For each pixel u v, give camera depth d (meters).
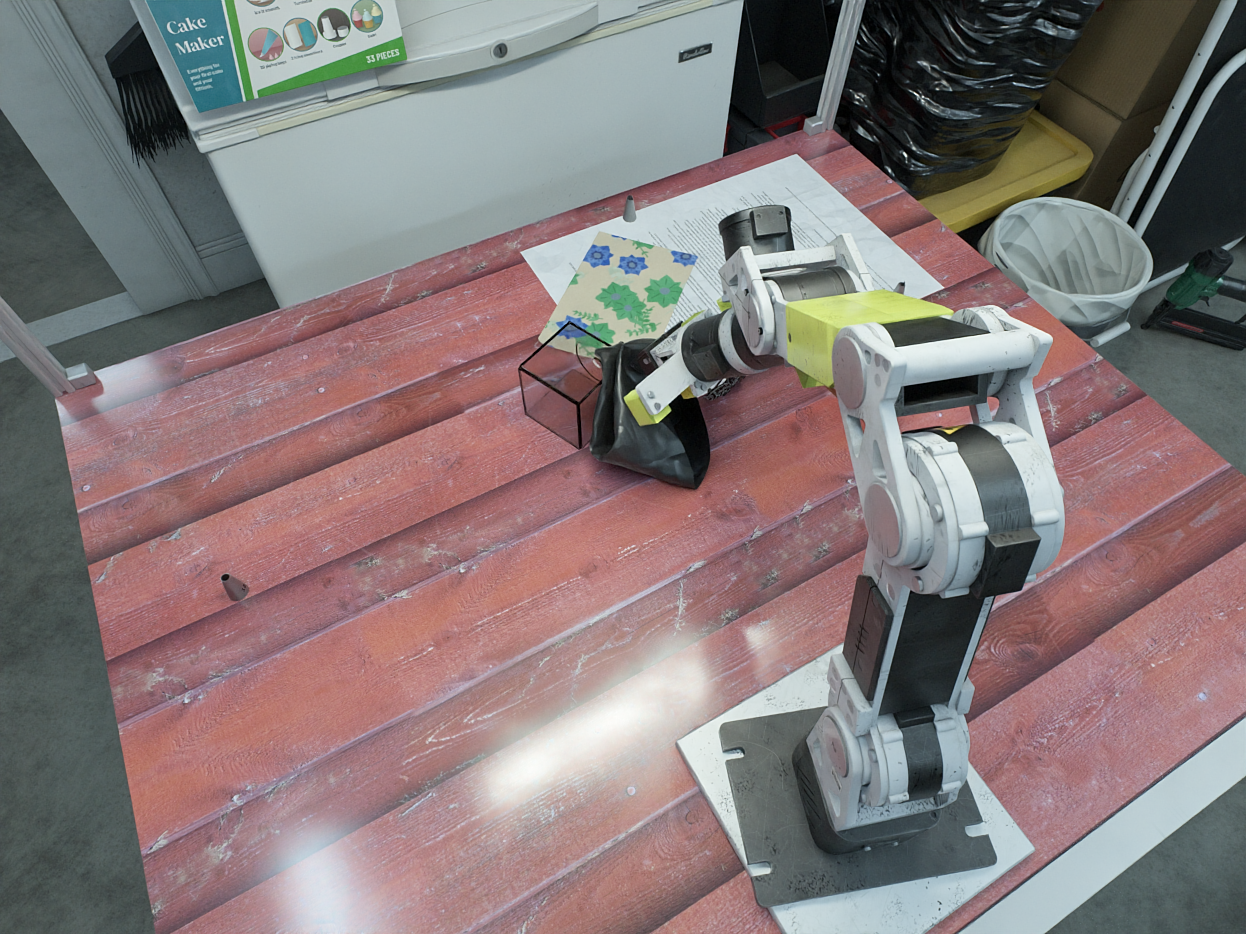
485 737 0.641
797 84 1.597
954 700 0.478
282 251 1.190
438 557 0.732
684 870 0.588
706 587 0.719
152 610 0.699
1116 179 1.921
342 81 1.047
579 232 0.994
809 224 1.009
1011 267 1.549
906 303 0.448
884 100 1.563
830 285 0.518
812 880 0.568
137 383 0.845
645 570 0.728
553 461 0.796
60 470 1.686
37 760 1.353
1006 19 1.357
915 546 0.365
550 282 0.942
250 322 0.898
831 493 0.779
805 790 0.590
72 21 1.459
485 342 0.886
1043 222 1.709
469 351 0.878
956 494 0.349
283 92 1.021
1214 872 1.283
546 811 0.610
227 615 0.697
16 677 1.433
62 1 1.431
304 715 0.649
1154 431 0.828
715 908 0.575
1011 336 0.364
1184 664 0.685
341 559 0.730
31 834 1.289
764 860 0.575
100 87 1.540
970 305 0.930
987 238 1.630
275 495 0.768
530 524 0.754
